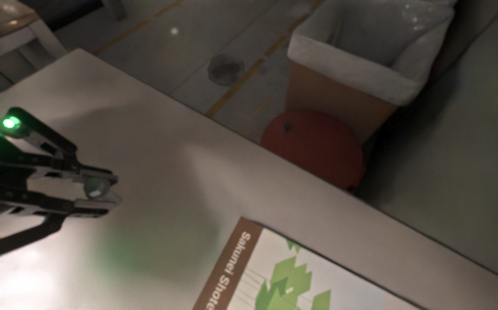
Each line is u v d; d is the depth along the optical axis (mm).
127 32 1713
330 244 234
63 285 215
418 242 235
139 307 206
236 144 300
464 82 571
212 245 233
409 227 244
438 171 465
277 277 205
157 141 302
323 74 662
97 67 381
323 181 272
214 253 229
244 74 1464
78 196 261
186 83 1419
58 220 188
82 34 1699
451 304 207
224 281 203
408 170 609
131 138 304
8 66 1503
